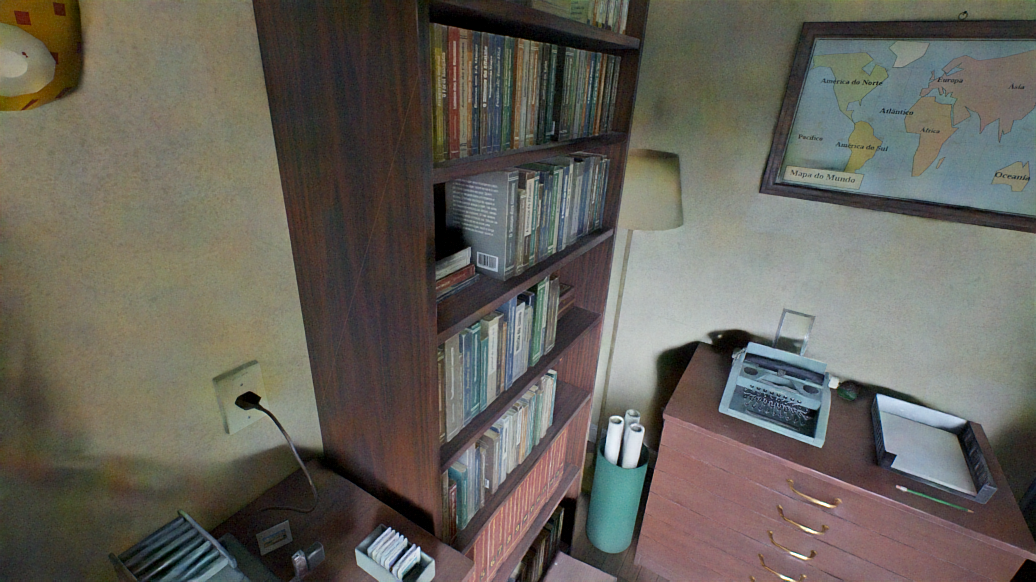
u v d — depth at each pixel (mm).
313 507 871
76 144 572
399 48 570
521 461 1280
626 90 1209
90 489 681
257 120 748
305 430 997
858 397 1741
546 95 911
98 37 564
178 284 711
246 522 862
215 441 828
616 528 1925
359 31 594
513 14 700
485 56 719
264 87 744
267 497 914
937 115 1439
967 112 1403
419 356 746
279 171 781
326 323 857
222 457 848
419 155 609
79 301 614
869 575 1420
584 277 1457
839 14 1490
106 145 597
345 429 949
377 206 683
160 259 682
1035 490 1441
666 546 1807
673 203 1674
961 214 1476
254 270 808
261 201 787
